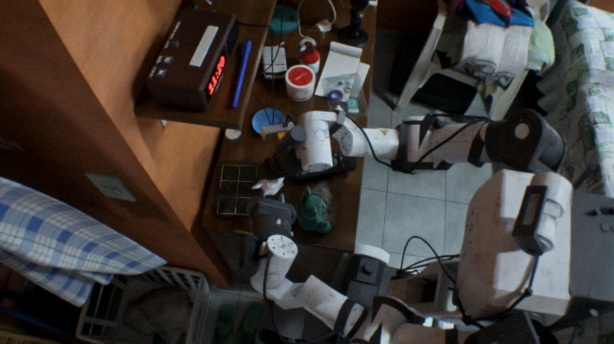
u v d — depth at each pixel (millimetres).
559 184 558
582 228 625
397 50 2578
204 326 1841
